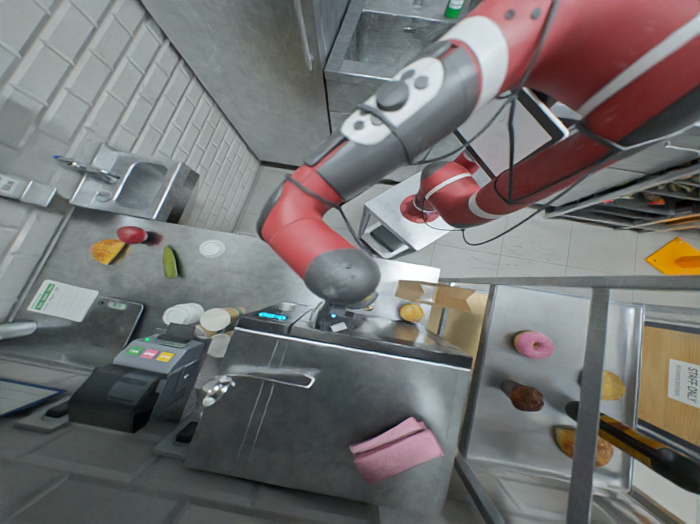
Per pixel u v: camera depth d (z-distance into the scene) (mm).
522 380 473
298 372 355
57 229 686
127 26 703
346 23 840
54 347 626
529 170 278
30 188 561
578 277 301
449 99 167
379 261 679
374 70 803
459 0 787
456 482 415
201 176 1176
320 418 343
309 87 893
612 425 386
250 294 660
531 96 327
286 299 658
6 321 638
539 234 1629
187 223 1178
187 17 705
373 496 325
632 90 156
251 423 341
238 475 329
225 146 1283
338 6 778
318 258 183
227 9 663
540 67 175
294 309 519
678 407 902
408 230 867
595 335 279
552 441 453
